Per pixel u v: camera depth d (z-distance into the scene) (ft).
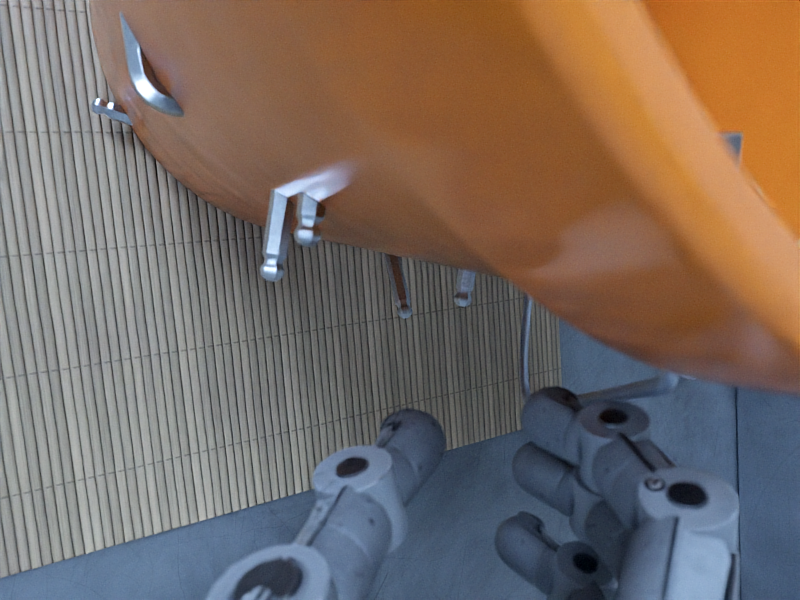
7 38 0.861
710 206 0.179
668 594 0.335
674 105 0.168
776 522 1.697
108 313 0.943
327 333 1.120
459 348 1.263
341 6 0.196
